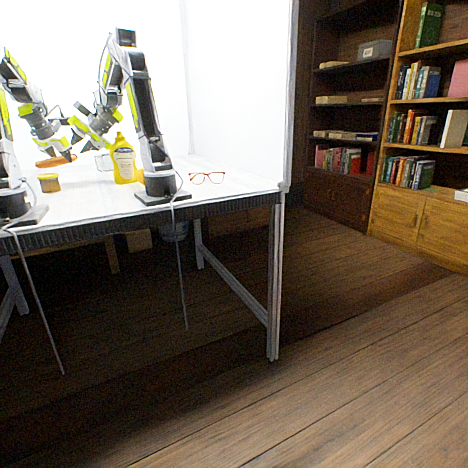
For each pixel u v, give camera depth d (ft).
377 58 7.171
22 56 4.333
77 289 6.335
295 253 7.686
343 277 6.527
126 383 4.077
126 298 5.982
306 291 6.060
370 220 8.345
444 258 6.677
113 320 5.344
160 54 5.146
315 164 10.123
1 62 2.496
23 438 3.411
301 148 10.825
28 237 2.198
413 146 6.807
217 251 7.904
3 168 2.264
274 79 3.142
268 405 3.720
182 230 8.422
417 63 6.501
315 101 9.627
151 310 5.594
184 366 4.332
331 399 3.775
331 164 9.522
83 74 4.742
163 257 7.651
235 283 5.135
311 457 3.150
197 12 4.551
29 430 3.497
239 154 4.228
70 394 3.939
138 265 7.278
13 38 4.222
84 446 3.312
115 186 3.509
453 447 3.211
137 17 4.810
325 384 3.985
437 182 7.430
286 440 3.323
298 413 3.611
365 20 8.312
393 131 7.303
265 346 4.666
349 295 5.888
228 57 3.950
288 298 5.850
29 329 5.171
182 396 3.870
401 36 6.570
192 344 4.745
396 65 6.796
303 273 6.734
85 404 3.794
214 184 3.459
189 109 5.636
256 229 9.310
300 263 7.175
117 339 4.888
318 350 4.558
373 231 8.330
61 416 3.650
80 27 4.523
